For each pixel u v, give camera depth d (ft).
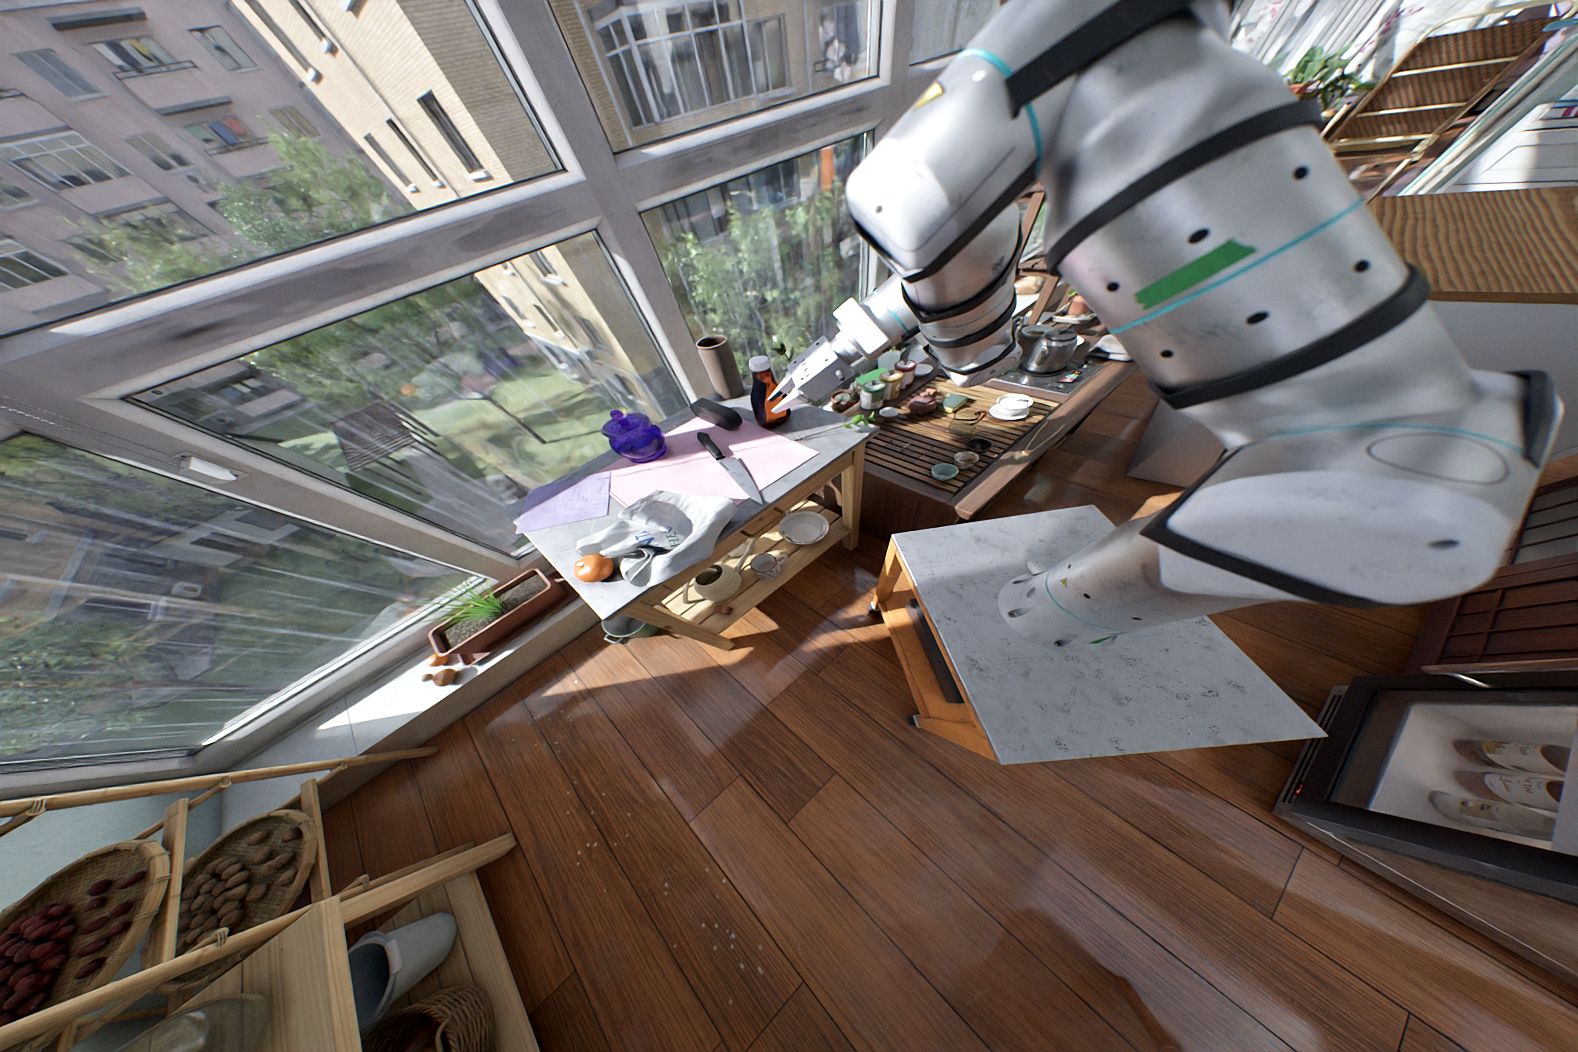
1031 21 0.621
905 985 2.460
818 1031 2.403
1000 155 0.722
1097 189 0.683
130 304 1.813
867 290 5.107
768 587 3.806
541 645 4.242
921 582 2.027
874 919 2.670
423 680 3.857
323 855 2.755
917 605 3.100
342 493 2.841
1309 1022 2.129
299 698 3.715
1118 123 0.649
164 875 2.160
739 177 3.167
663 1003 2.591
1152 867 2.601
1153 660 1.610
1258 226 0.618
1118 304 0.794
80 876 2.286
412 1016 2.458
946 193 0.766
